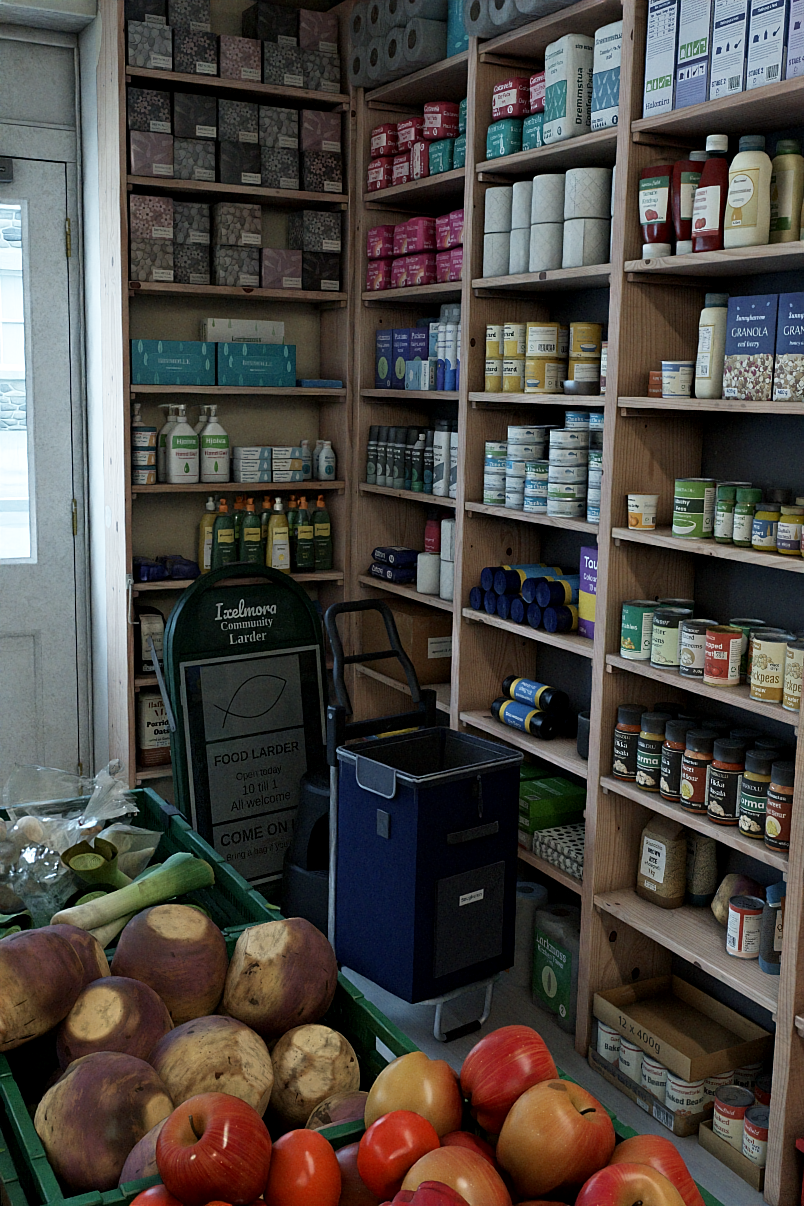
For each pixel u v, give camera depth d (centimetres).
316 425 376.9
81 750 379.3
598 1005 271.3
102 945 160.3
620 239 250.0
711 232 229.8
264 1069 130.4
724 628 239.5
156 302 349.6
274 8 338.0
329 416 370.4
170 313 351.8
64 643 371.9
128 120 321.8
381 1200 89.5
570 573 306.9
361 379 356.3
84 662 375.5
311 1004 142.0
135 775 348.1
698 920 259.3
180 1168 84.6
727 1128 241.5
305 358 372.1
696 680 240.4
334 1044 139.9
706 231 230.6
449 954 277.6
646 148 248.2
